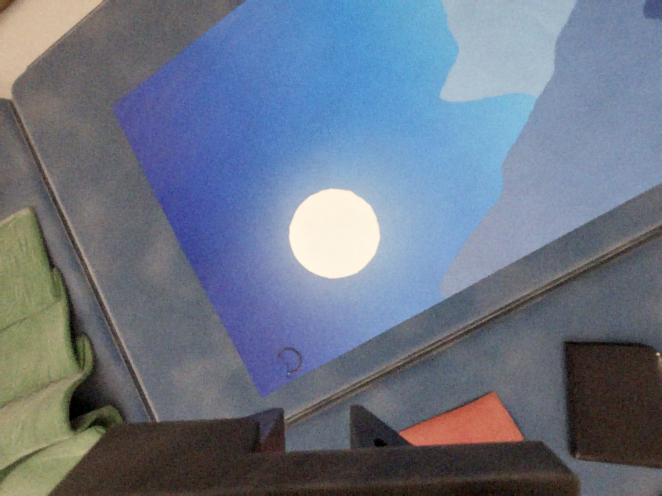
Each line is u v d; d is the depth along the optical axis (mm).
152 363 378
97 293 405
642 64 284
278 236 350
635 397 262
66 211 415
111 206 400
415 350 319
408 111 326
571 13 298
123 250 393
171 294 376
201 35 384
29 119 436
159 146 388
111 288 395
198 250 370
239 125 366
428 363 315
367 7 341
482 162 309
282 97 357
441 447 51
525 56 305
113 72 409
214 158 371
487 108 310
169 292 377
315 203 343
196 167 376
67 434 327
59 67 428
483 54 313
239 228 361
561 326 289
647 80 283
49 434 329
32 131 433
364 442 84
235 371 355
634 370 263
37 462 361
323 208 341
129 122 399
